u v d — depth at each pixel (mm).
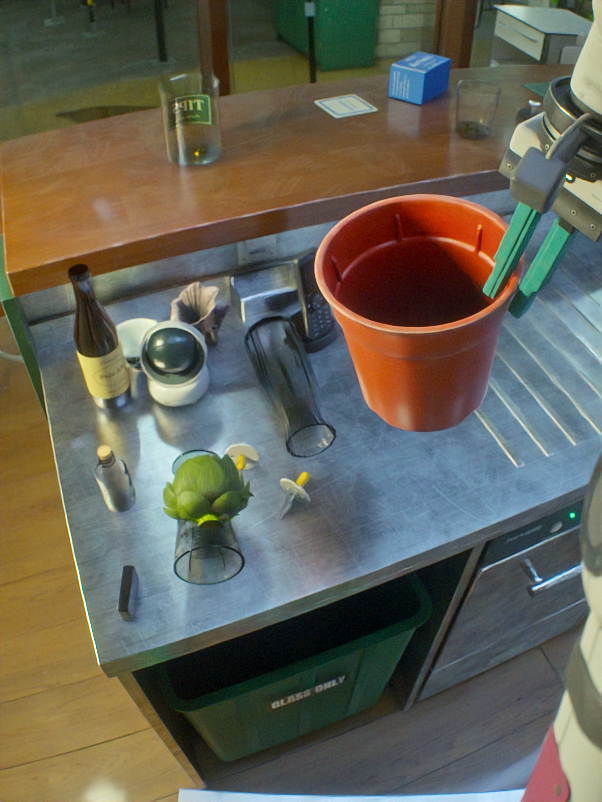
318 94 1258
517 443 875
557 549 1044
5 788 1300
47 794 1302
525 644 1452
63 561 1739
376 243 576
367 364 538
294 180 997
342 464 850
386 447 870
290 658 1467
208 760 1384
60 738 1400
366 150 1075
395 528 783
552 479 832
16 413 2118
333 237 537
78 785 1324
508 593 1100
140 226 906
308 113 1187
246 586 729
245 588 727
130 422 898
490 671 1533
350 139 1106
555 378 958
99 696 1480
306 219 970
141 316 1035
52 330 984
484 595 1052
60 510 1856
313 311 962
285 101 1230
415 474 839
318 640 1499
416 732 1432
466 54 2973
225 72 2625
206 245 934
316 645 1490
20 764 1346
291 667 958
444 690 1503
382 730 1437
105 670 673
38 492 1898
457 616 1087
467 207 534
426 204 552
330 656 970
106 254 879
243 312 1018
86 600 711
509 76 1383
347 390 942
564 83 367
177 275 1022
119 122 1172
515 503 807
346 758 1392
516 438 881
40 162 1064
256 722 1124
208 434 884
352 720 1455
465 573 954
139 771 1358
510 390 944
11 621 1606
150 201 955
